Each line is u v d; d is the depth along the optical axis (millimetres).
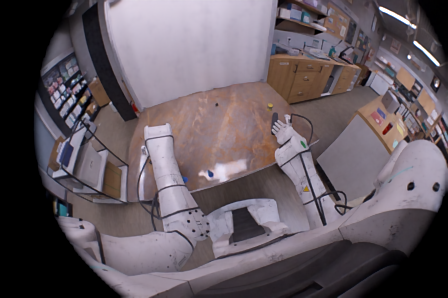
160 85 823
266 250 83
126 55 503
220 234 564
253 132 752
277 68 1354
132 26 383
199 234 173
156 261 57
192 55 782
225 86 1099
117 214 611
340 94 2644
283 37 1651
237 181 1185
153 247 77
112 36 316
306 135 752
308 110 2032
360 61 2937
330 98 2417
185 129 740
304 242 65
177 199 212
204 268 52
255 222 405
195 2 487
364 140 659
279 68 1364
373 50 2676
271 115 864
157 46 603
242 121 811
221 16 632
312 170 294
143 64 624
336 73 2032
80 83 1015
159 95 873
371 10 1158
